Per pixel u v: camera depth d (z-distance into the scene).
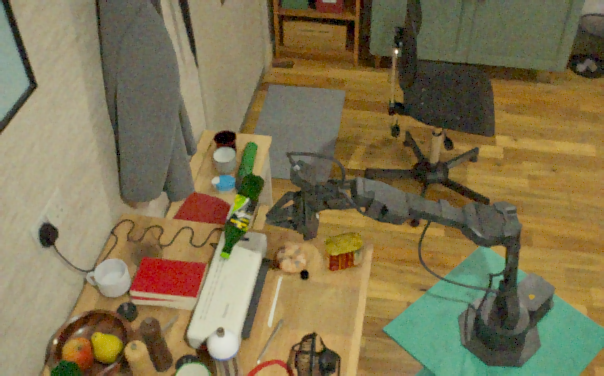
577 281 2.597
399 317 1.696
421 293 2.573
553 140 3.229
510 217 1.368
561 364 1.584
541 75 3.637
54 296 1.589
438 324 1.678
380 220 1.287
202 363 1.534
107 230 1.858
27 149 1.403
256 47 3.435
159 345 1.450
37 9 1.378
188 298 1.616
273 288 1.690
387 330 1.668
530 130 3.288
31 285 1.477
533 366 1.582
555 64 3.424
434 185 3.011
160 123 1.776
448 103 2.671
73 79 1.569
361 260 1.752
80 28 1.574
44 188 1.492
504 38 3.382
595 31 3.682
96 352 1.469
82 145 1.654
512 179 3.031
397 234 2.799
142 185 1.849
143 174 1.830
